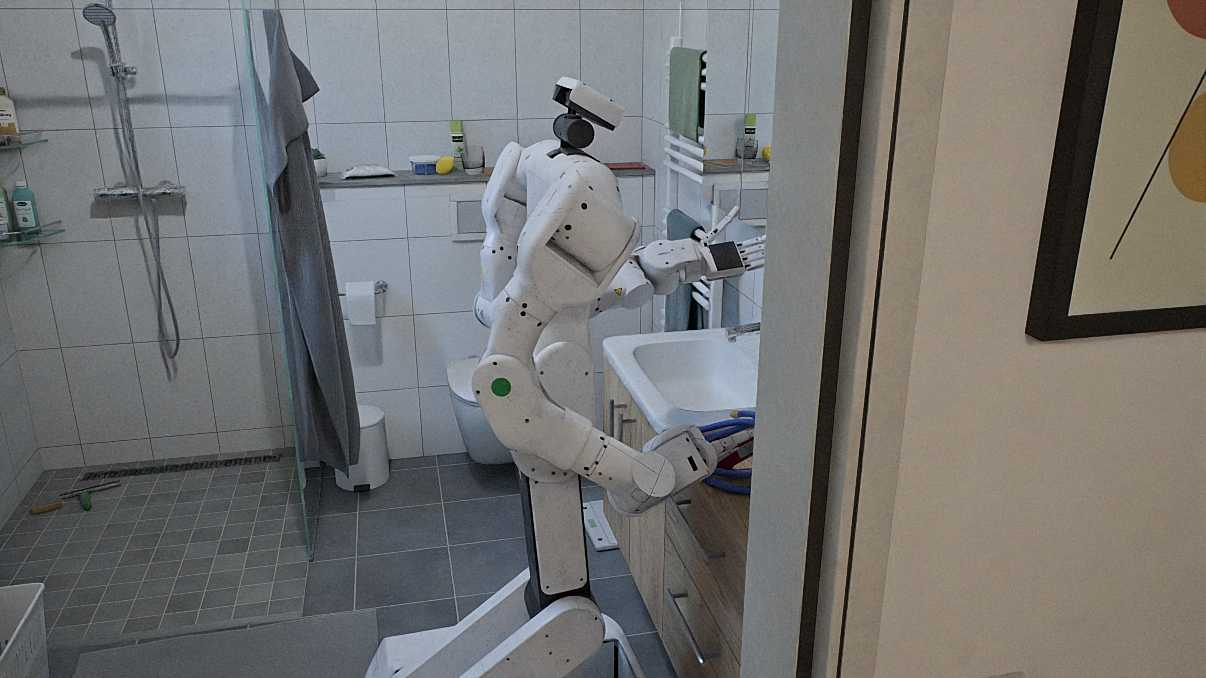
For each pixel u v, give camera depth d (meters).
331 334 2.991
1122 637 0.845
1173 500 0.804
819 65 0.661
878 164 0.625
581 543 1.794
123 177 3.373
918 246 0.653
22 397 3.504
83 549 3.111
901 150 0.626
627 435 2.378
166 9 3.230
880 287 0.657
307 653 2.609
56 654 2.613
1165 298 0.712
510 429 1.409
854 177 0.651
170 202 3.436
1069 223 0.663
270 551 3.101
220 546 3.129
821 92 0.661
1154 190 0.677
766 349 0.796
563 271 1.369
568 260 1.388
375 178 3.403
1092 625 0.831
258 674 2.525
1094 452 0.766
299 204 2.854
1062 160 0.658
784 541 0.789
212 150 3.411
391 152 3.555
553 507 1.751
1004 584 0.791
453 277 3.561
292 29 3.340
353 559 3.067
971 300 0.691
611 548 3.113
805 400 0.726
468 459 3.751
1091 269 0.687
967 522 0.760
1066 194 0.656
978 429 0.732
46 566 3.016
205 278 3.552
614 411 2.506
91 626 2.722
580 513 1.772
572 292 1.385
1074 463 0.765
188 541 3.158
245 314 3.629
